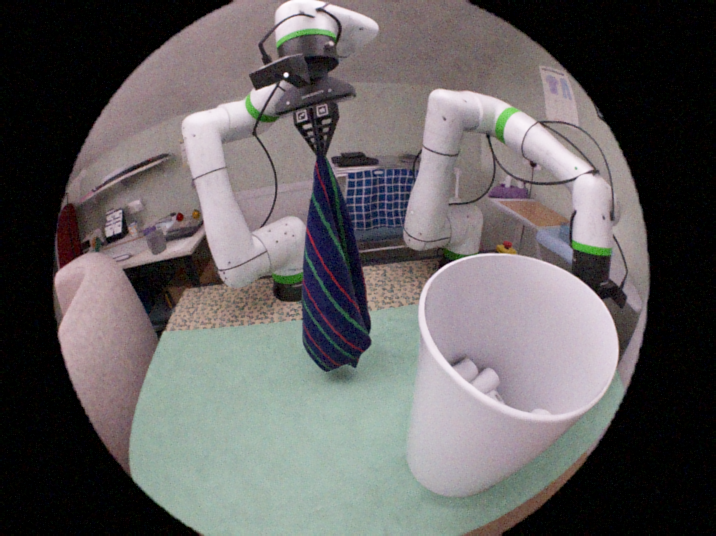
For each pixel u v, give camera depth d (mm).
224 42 976
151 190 1679
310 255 481
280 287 910
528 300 402
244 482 409
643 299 571
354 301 520
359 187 1386
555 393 352
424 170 713
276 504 373
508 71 1239
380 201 1450
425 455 332
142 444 422
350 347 559
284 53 327
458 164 2005
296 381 647
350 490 408
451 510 338
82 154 1049
